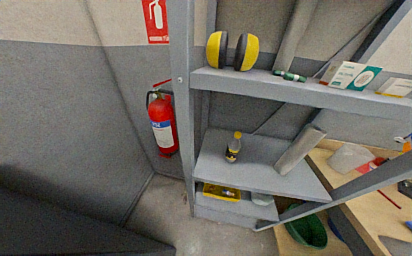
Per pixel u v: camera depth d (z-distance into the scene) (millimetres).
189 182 437
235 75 184
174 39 150
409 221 279
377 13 267
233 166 450
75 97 431
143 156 1027
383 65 330
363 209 325
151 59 502
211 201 653
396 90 187
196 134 748
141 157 997
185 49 156
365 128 478
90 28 432
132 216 882
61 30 346
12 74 265
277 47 380
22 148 303
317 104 163
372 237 263
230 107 579
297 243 653
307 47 357
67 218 270
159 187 1134
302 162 479
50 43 327
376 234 268
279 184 385
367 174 263
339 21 298
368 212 317
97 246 164
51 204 373
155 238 778
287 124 565
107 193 657
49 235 126
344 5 275
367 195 366
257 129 618
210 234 830
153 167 1226
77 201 483
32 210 195
